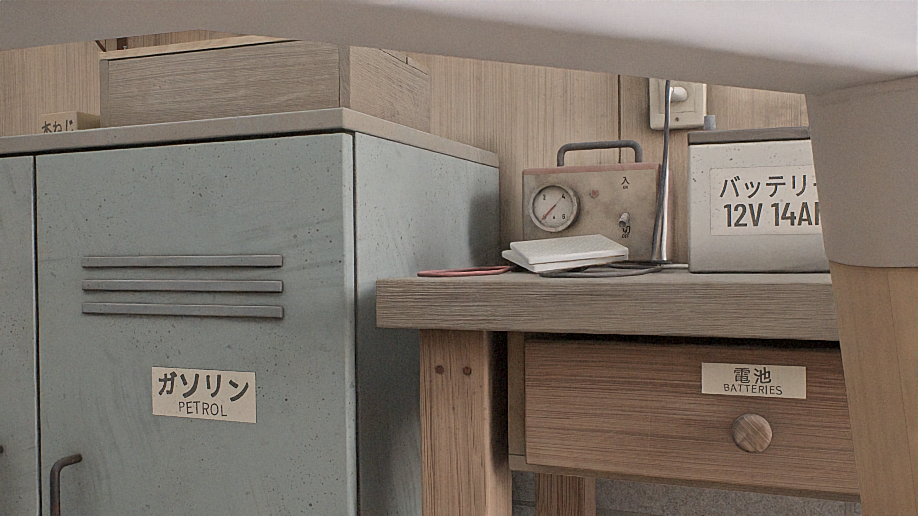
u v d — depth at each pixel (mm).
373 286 834
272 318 817
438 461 743
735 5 137
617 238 991
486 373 725
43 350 935
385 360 858
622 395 677
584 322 648
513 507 1200
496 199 1178
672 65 151
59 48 1521
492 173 1163
